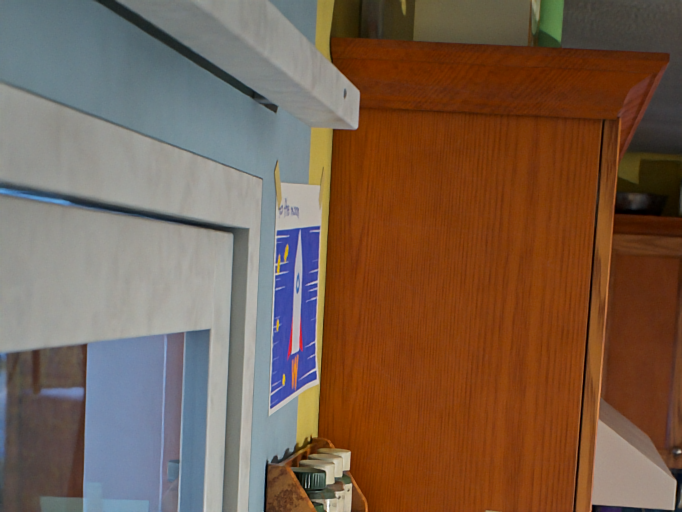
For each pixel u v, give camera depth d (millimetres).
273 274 1450
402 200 1756
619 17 2800
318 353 1767
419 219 1757
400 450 1796
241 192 1283
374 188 1757
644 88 1790
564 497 1786
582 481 1783
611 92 1703
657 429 5277
